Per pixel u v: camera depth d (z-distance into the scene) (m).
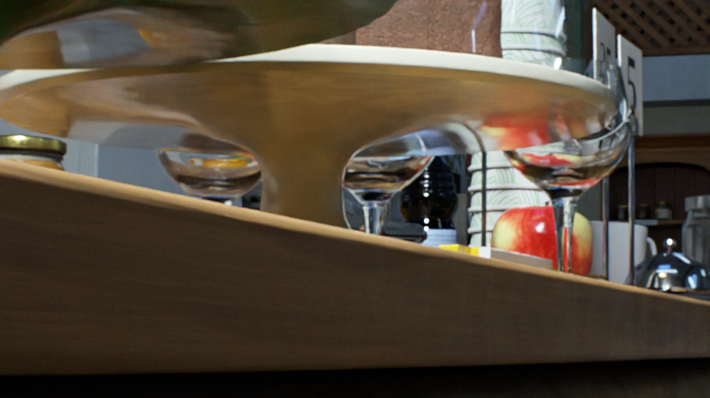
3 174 0.256
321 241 0.385
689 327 0.923
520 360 0.562
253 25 0.583
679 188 8.630
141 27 0.584
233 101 0.762
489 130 0.856
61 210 0.272
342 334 0.397
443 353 0.474
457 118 0.811
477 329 0.508
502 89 0.726
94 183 0.285
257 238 0.350
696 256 8.564
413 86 0.719
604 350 0.693
